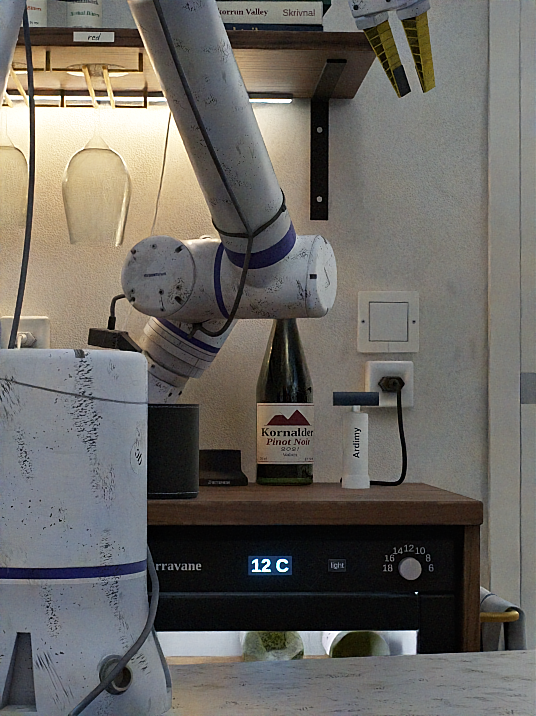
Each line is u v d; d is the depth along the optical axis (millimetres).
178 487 1833
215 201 1811
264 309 1918
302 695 1334
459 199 2316
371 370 2269
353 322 2303
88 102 2292
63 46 1979
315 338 2299
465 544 1846
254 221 1825
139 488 1265
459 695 1337
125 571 1244
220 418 2289
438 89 2319
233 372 2292
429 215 2313
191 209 2295
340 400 2113
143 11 1625
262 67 2096
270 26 2052
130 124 2294
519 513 2294
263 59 2048
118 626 1231
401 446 2301
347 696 1330
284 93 2268
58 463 1213
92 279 2285
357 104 2312
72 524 1215
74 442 1217
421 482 2301
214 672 1449
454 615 1852
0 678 1193
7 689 1203
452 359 2309
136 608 1254
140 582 1266
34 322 2246
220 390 2290
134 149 2293
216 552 1838
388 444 2300
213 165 1765
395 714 1253
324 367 2299
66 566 1212
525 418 2298
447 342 2309
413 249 2311
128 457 1249
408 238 2311
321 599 1843
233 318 1902
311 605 1842
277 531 1948
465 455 2306
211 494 1943
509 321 2301
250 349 2294
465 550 1846
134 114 2295
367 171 2310
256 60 2054
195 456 1854
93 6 2076
